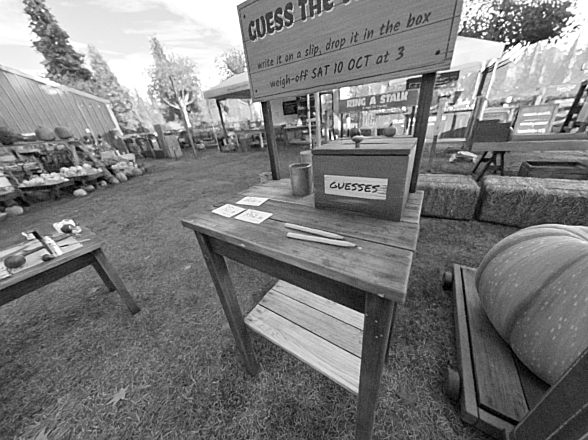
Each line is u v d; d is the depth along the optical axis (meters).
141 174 5.652
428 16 0.424
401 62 0.476
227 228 0.510
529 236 0.787
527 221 1.716
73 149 4.777
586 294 0.597
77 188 4.303
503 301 0.749
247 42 0.658
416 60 0.461
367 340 0.397
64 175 4.504
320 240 0.409
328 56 0.551
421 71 0.465
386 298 0.328
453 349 0.959
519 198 1.686
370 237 0.414
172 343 1.124
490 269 0.821
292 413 0.805
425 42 0.442
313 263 0.360
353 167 0.460
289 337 0.771
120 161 5.799
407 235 0.408
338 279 0.343
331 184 0.508
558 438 0.457
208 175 4.855
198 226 0.543
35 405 0.922
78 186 4.451
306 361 0.692
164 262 1.819
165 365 1.022
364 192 0.470
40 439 0.814
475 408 0.694
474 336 0.887
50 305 1.477
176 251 1.965
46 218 3.164
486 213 1.855
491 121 2.914
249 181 4.014
